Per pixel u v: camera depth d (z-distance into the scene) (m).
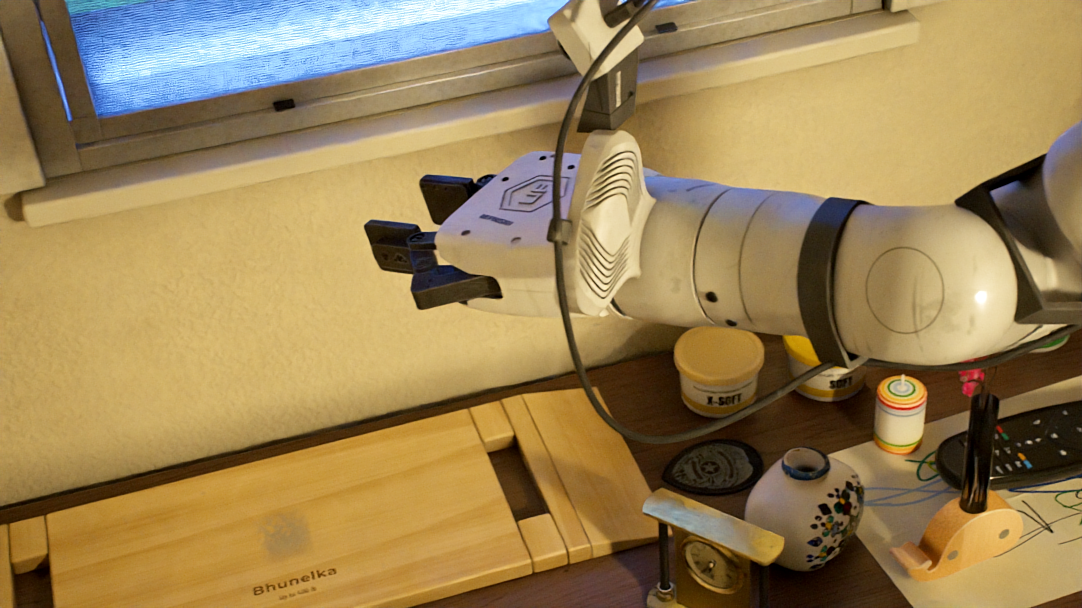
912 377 1.520
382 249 0.955
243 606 1.336
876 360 0.774
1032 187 0.761
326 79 1.345
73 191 1.307
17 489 1.483
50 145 1.307
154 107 1.322
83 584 1.370
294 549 1.381
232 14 1.354
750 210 0.806
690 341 1.503
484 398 1.540
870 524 1.380
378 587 1.341
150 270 1.390
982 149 1.553
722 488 1.423
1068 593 1.310
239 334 1.450
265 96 1.339
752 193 0.820
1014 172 0.747
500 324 1.521
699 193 0.832
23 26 1.247
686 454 1.459
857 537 1.370
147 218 1.361
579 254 0.809
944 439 1.453
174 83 1.316
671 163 1.468
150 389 1.459
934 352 0.731
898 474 1.423
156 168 1.325
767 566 1.235
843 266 0.753
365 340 1.490
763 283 0.791
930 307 0.719
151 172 1.321
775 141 1.485
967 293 0.714
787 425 1.481
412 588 1.337
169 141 1.331
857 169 1.528
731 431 1.480
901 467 1.430
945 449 1.410
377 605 1.331
